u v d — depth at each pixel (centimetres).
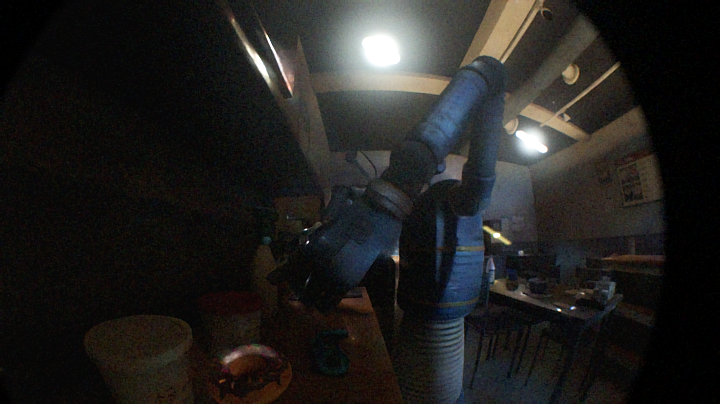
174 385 11.5
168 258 32.2
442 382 68.2
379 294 331.3
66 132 9.9
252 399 14.7
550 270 97.3
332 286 31.1
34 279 7.0
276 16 49.3
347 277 30.0
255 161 49.4
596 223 114.1
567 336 50.7
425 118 28.6
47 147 7.5
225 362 18.7
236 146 40.4
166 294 31.0
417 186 29.9
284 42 62.2
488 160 45.8
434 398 66.9
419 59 129.9
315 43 125.9
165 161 30.3
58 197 10.7
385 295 329.3
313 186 73.1
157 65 14.2
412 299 82.6
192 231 39.2
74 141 11.6
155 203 28.4
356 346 30.8
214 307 24.0
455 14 67.8
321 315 47.6
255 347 22.3
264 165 52.4
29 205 6.3
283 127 34.4
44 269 8.8
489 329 98.4
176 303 30.1
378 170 339.5
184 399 12.4
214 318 24.5
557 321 46.7
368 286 334.9
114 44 7.6
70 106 8.9
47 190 8.8
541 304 59.6
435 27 88.3
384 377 21.3
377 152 340.7
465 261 66.4
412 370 76.0
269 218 48.5
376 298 331.8
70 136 10.7
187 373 13.7
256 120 31.4
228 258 53.4
